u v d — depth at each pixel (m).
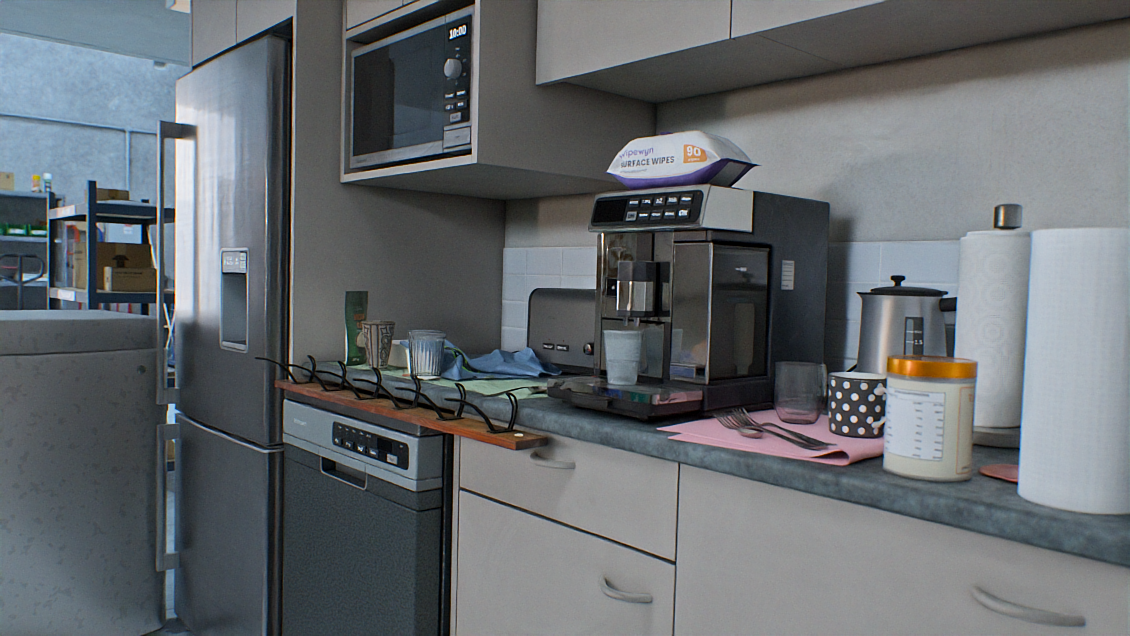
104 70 8.919
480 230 2.379
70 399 2.295
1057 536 0.810
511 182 1.983
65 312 2.643
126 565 2.439
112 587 2.409
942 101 1.497
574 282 2.211
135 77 9.121
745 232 1.385
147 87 9.206
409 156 1.859
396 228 2.200
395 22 1.912
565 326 1.917
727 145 1.394
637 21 1.529
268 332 2.034
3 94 8.339
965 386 0.953
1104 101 1.311
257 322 2.060
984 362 1.207
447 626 1.638
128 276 4.144
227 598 2.216
